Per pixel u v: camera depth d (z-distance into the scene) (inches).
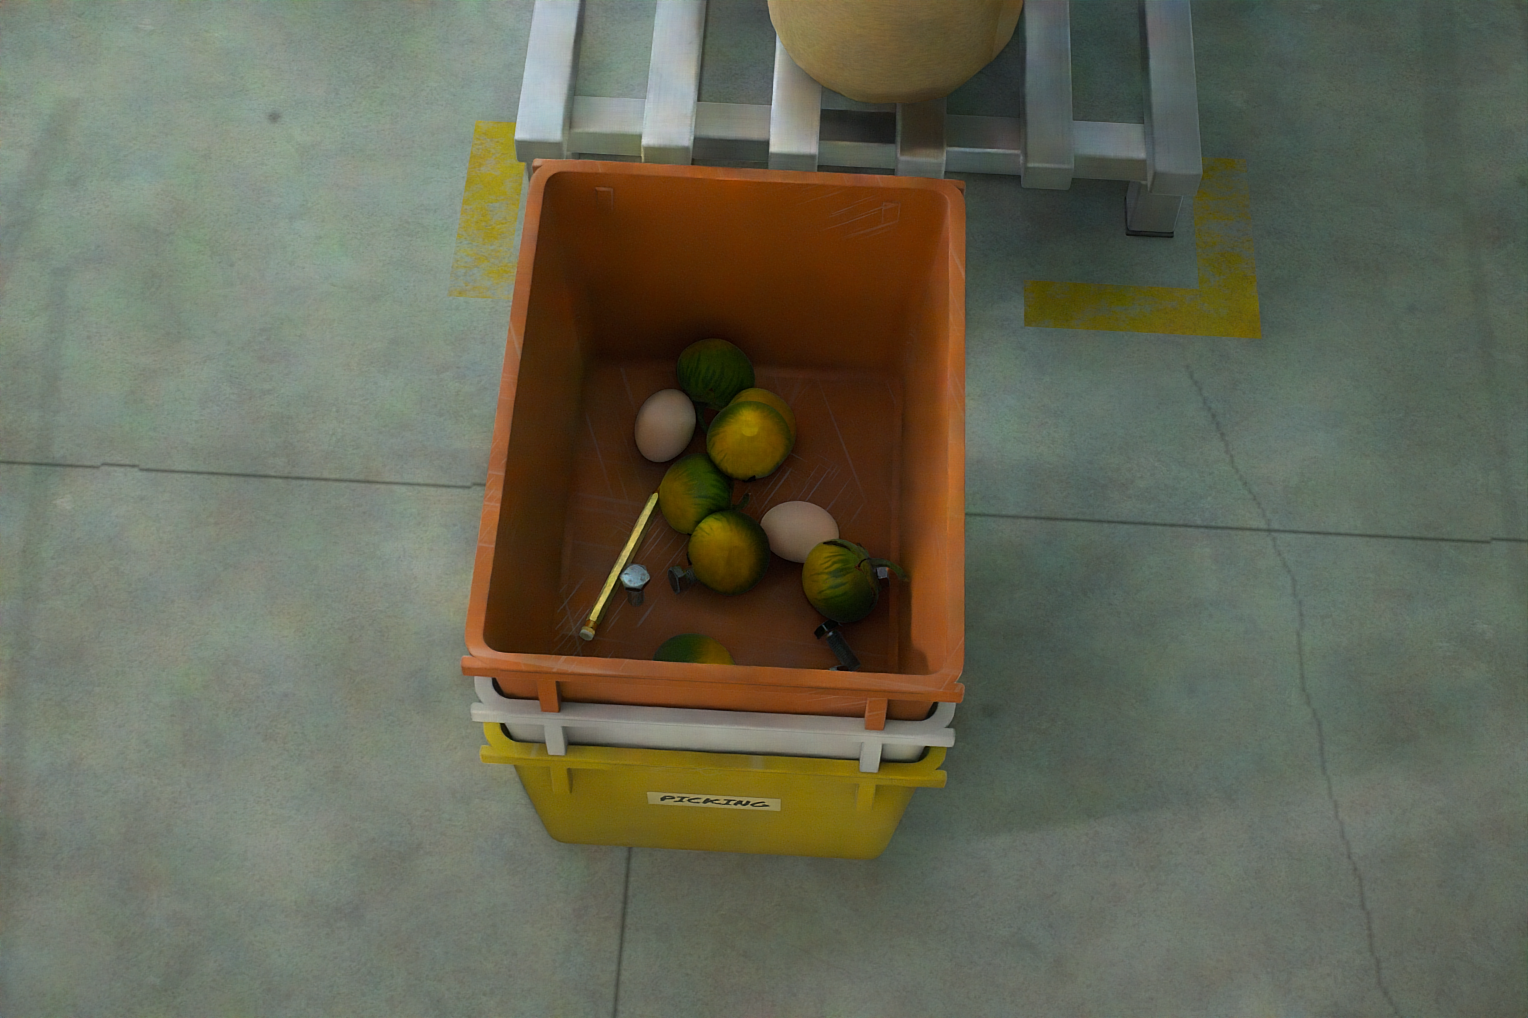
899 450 62.88
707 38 78.42
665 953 59.82
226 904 60.44
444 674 64.39
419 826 61.77
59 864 61.02
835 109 71.39
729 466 58.98
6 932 59.92
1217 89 77.38
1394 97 77.27
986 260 73.07
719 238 60.21
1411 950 60.13
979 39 67.42
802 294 61.84
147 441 68.73
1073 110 76.76
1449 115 76.84
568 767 54.68
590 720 52.35
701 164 75.20
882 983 59.44
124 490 67.73
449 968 59.52
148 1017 58.68
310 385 69.97
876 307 62.10
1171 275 72.82
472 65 77.57
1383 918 60.62
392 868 61.07
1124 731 63.65
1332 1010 59.18
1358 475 68.59
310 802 62.12
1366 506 67.96
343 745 63.10
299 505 67.51
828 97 76.95
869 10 65.35
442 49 77.97
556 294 59.98
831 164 71.48
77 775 62.49
